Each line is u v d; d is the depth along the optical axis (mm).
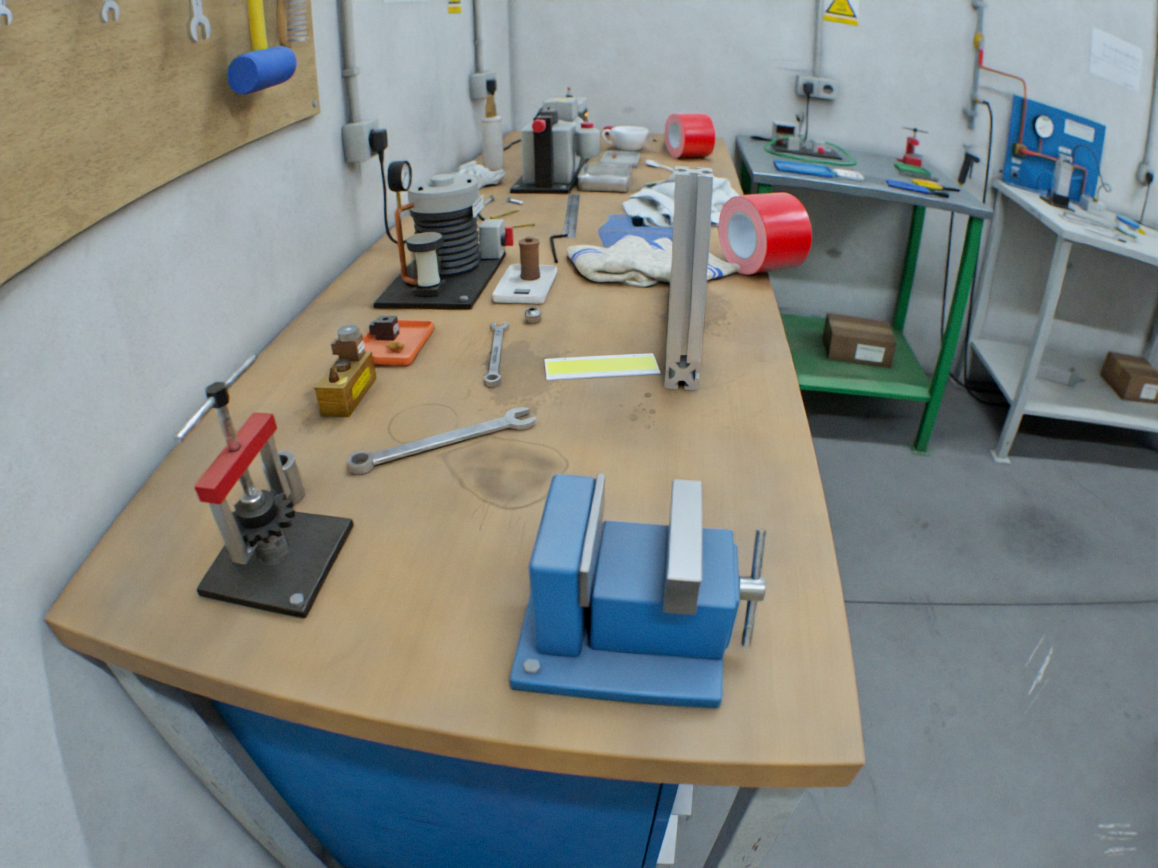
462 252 1075
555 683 478
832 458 2183
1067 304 2301
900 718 1384
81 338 571
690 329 770
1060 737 1254
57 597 548
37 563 520
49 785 495
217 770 732
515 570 588
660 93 2169
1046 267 2236
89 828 543
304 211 1016
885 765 1290
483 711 473
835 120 2110
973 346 2417
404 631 533
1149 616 1497
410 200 1026
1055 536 1822
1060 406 2044
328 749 739
